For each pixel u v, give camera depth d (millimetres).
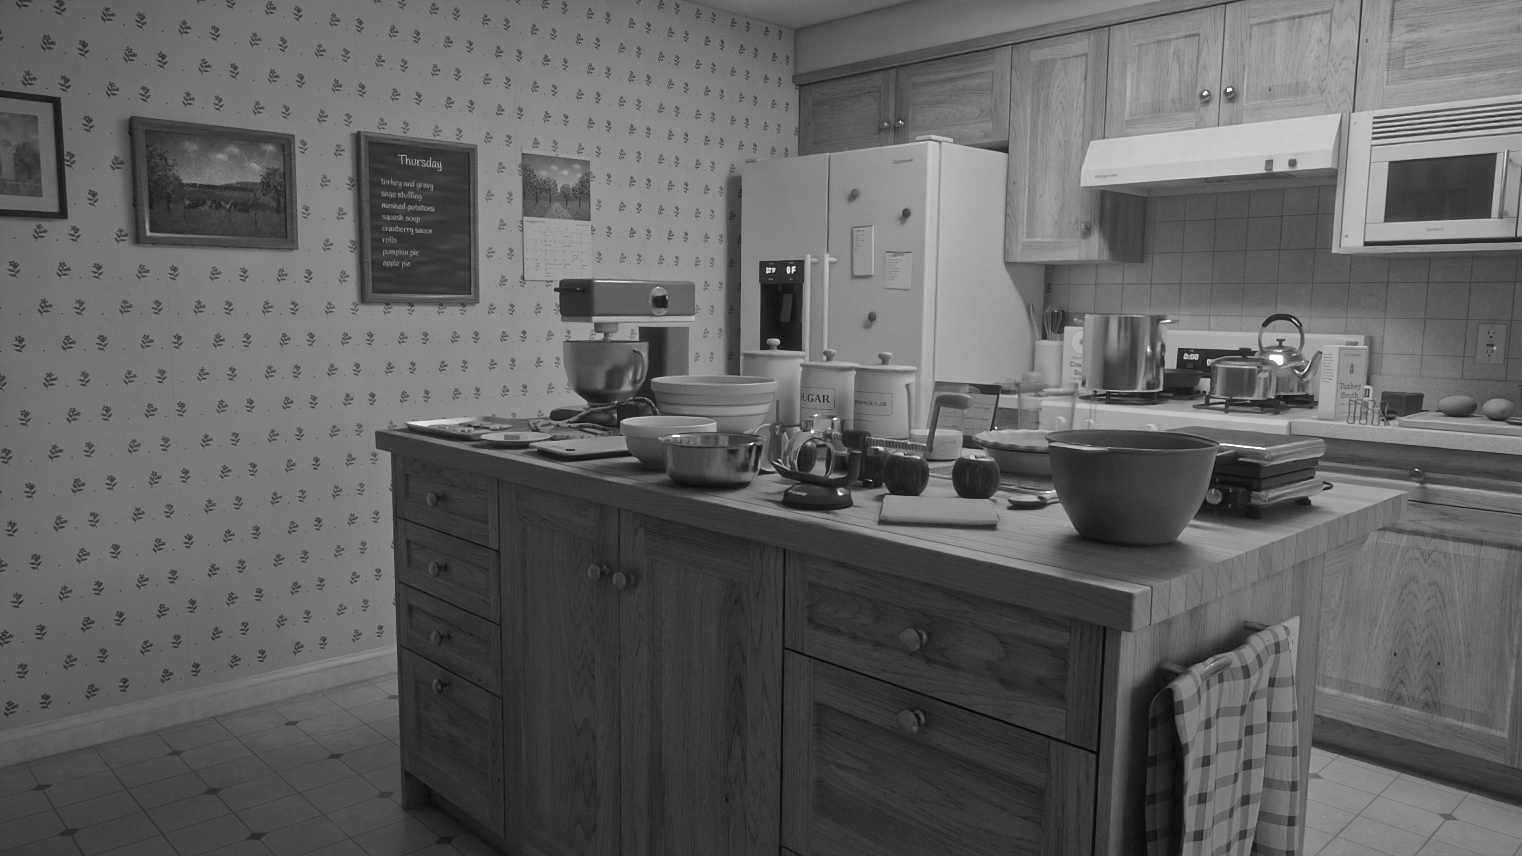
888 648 1415
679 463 1711
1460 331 3130
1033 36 3664
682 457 1705
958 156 3624
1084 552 1308
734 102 4281
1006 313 3912
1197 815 1223
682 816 1764
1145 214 3793
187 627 3051
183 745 2908
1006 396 3546
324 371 3251
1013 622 1266
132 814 2518
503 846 2345
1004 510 1570
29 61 2669
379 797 2617
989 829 1315
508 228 3637
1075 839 1227
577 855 2008
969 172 3675
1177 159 3236
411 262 3393
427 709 2421
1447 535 2675
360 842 2400
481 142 3537
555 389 3828
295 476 3221
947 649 1342
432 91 3403
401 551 2454
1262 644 1306
